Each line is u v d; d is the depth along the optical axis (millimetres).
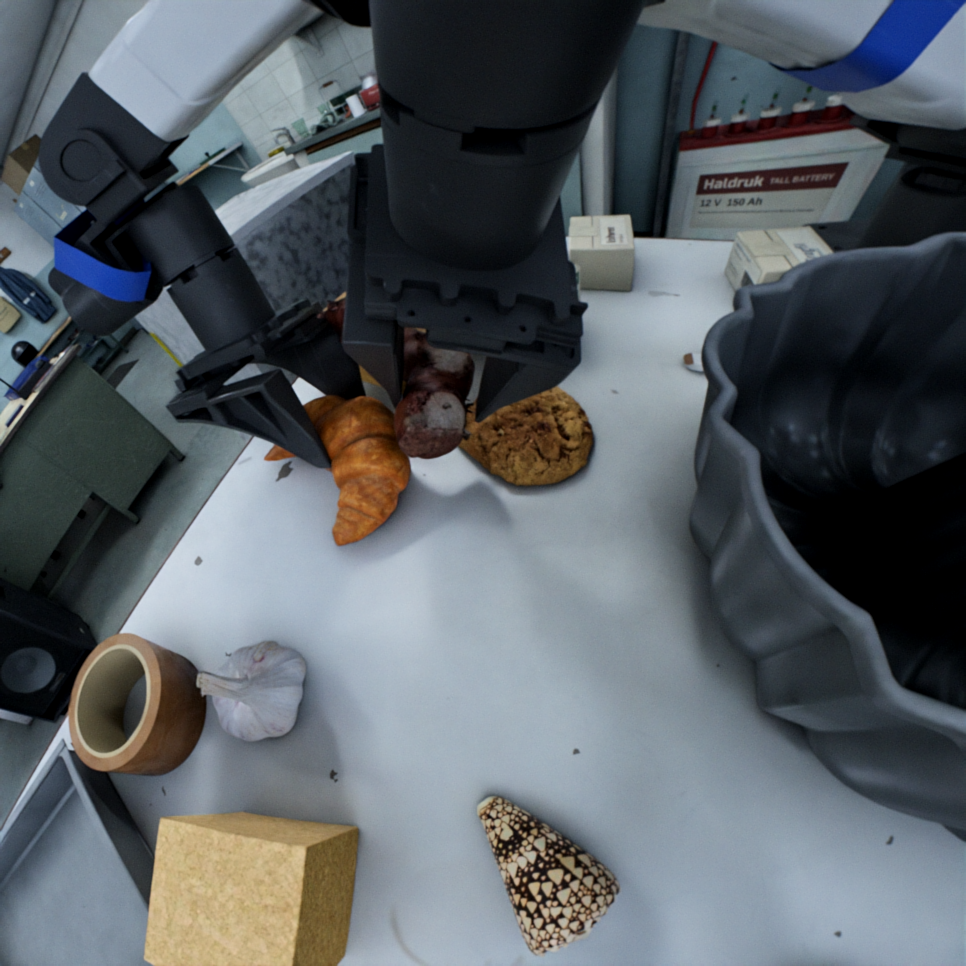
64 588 2072
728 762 82
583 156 452
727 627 82
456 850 148
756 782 70
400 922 146
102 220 152
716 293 116
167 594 342
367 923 155
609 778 117
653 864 89
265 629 267
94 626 1746
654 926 77
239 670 211
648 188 525
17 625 1283
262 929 120
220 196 1778
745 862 62
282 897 122
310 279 590
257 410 227
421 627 204
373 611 226
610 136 422
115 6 663
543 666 156
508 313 89
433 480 232
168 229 167
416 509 232
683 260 135
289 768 218
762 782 69
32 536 1553
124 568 1781
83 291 209
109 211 147
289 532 288
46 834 310
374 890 161
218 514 344
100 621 1732
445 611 199
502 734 158
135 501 1975
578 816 120
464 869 142
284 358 275
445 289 93
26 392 1373
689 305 131
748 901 56
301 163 1014
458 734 171
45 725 1695
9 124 1441
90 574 1952
